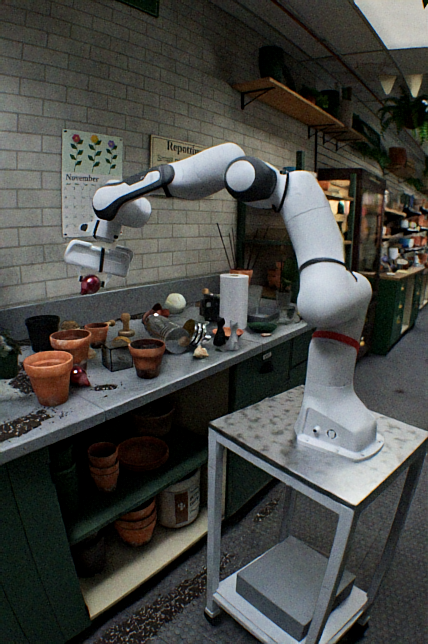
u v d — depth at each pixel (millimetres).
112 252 1149
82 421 903
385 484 744
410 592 1248
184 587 1342
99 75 1518
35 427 844
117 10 1488
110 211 981
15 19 1155
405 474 2056
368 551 1506
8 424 839
